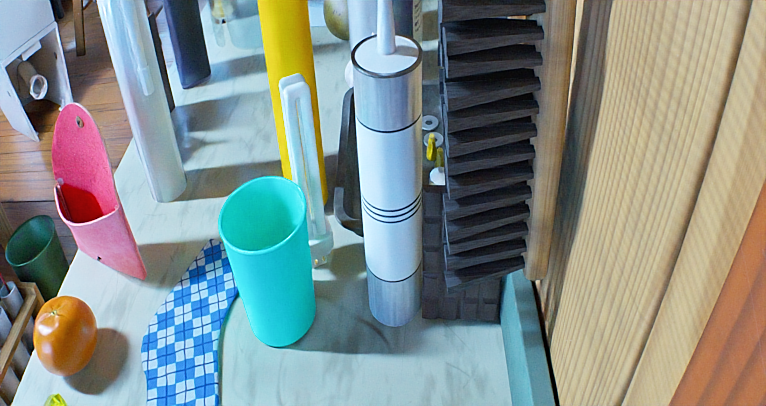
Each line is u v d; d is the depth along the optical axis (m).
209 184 0.601
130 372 0.433
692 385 0.140
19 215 2.007
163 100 0.539
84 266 0.520
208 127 0.679
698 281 0.167
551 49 0.256
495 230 0.323
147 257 0.527
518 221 0.335
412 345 0.446
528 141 0.304
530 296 0.395
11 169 2.238
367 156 0.373
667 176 0.190
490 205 0.309
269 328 0.434
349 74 0.684
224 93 0.734
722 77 0.152
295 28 0.452
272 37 0.453
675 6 0.177
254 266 0.392
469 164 0.292
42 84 2.415
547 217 0.312
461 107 0.270
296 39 0.457
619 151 0.239
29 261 1.447
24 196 2.093
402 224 0.399
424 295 0.444
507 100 0.289
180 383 0.422
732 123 0.144
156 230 0.553
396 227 0.399
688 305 0.173
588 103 0.281
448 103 0.267
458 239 0.322
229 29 0.873
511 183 0.301
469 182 0.299
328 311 0.474
